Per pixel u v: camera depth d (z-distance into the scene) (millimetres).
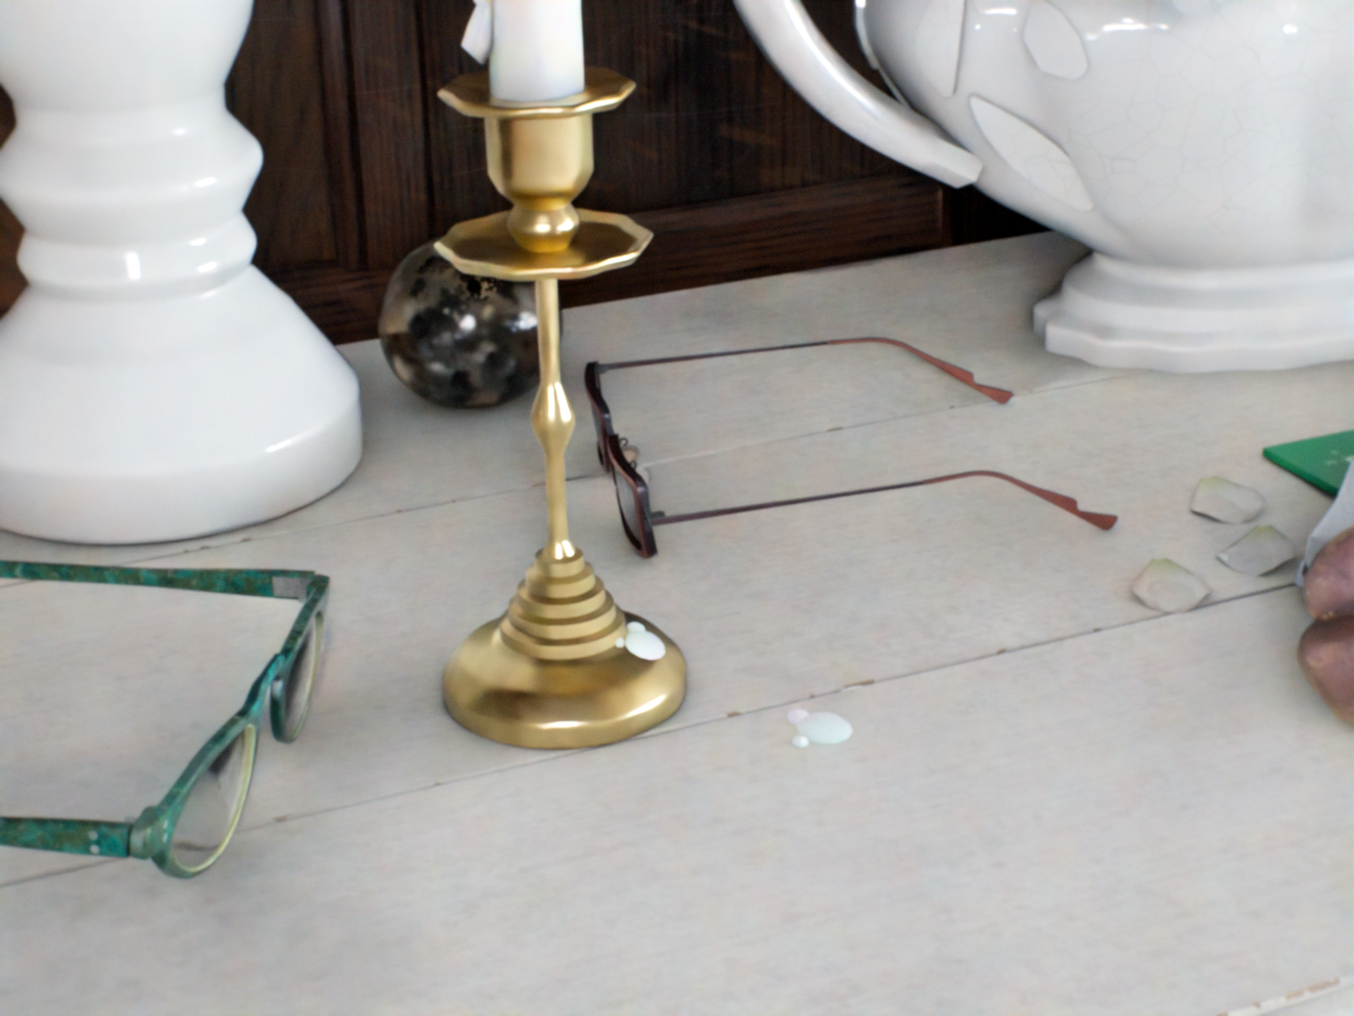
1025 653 648
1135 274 858
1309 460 760
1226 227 810
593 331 903
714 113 1009
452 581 699
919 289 941
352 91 932
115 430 720
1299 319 849
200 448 723
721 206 1020
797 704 624
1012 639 656
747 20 775
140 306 730
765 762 596
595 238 588
